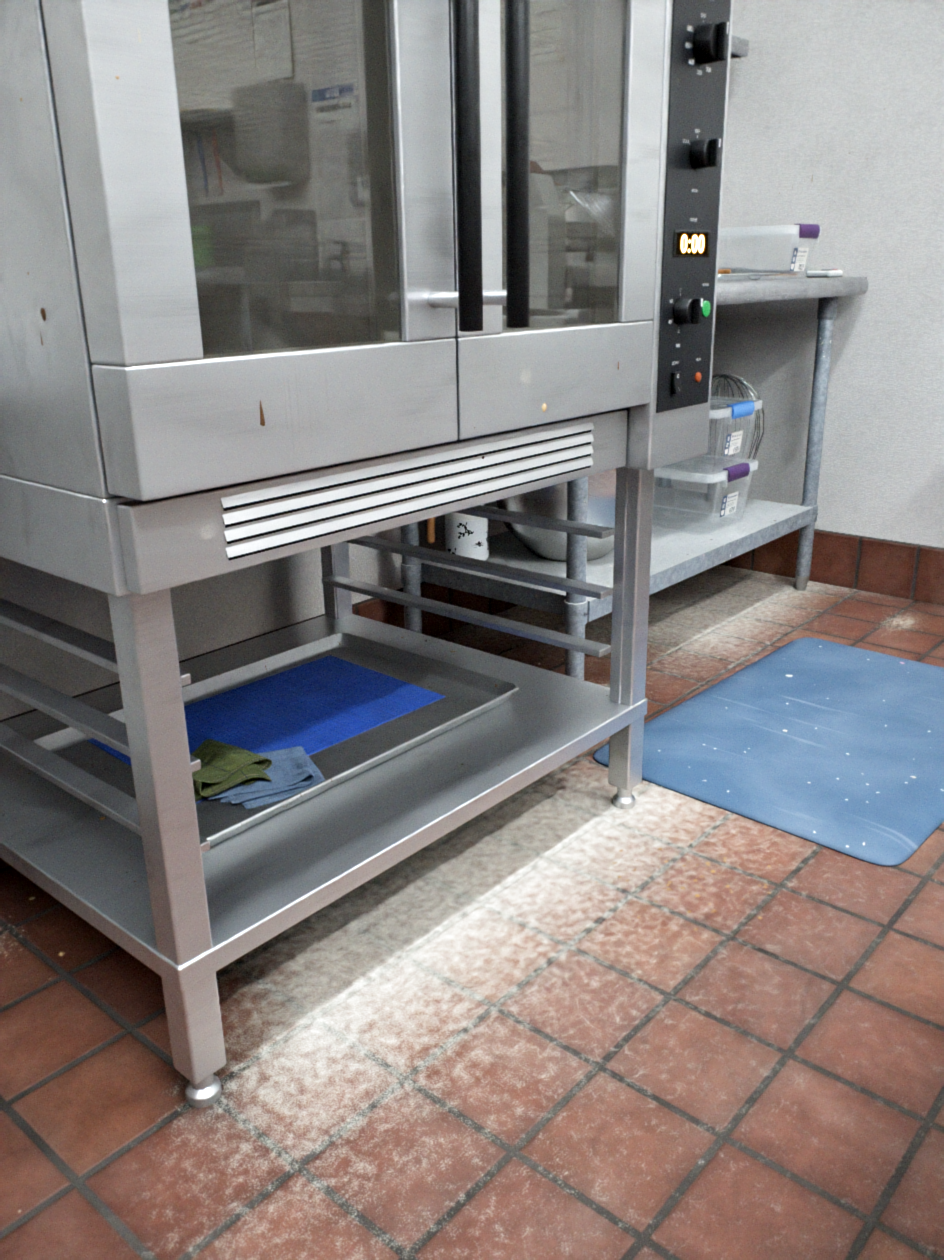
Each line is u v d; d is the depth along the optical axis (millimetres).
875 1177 1057
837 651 2443
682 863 1620
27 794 1454
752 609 2810
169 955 1094
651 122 1284
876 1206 1025
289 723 1662
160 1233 1010
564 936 1448
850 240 2734
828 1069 1200
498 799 1464
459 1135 1118
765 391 2999
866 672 2316
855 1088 1172
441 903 1528
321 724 1656
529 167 1035
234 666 1916
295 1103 1165
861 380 2810
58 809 1412
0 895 1568
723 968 1376
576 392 1281
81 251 816
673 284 1395
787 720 2079
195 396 870
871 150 2643
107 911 1183
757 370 2999
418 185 1012
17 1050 1253
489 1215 1022
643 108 1266
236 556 979
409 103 982
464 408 1129
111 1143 1116
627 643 1681
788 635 2608
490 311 1129
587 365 1287
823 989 1333
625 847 1667
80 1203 1044
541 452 1303
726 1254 978
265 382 921
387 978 1368
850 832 1665
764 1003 1309
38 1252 992
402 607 2524
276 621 2236
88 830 1357
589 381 1297
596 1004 1313
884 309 2723
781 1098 1159
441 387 1095
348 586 2056
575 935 1450
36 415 931
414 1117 1143
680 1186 1051
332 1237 1002
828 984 1342
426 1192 1049
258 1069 1216
